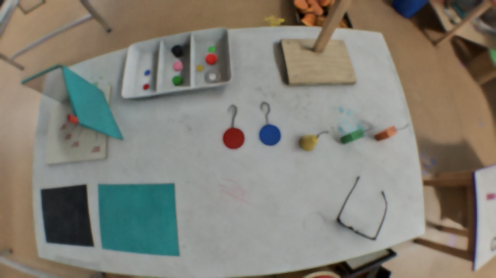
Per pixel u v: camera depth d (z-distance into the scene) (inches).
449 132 42.69
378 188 19.10
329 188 19.19
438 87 45.13
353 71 20.46
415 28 49.01
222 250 18.26
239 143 20.00
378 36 22.47
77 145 19.62
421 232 18.05
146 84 20.98
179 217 18.81
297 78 20.25
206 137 20.13
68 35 49.44
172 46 21.75
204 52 21.65
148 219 18.64
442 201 39.44
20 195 40.16
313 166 19.57
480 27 40.81
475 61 42.96
